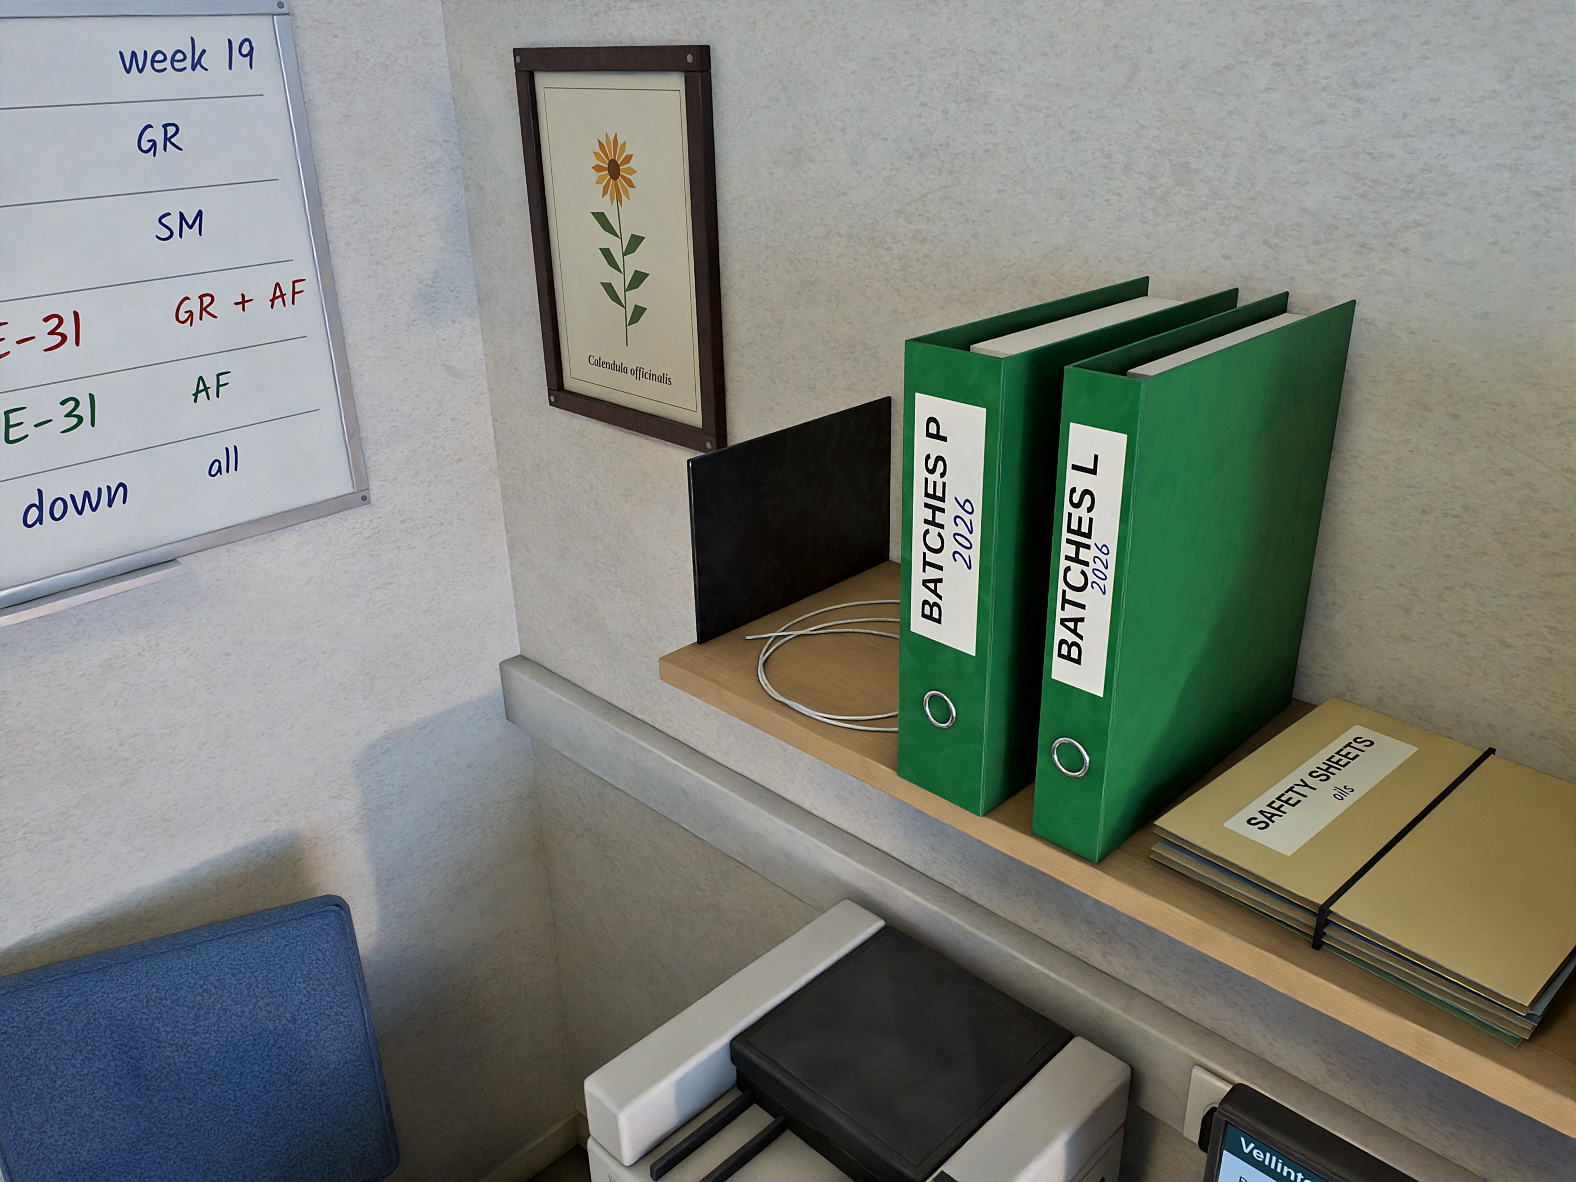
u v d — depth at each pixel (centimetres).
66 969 140.2
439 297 161.6
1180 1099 114.2
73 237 128.8
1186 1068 112.5
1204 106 88.9
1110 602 71.9
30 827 143.0
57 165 126.0
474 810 189.1
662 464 147.6
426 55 151.5
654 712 165.5
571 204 143.4
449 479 170.1
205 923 162.1
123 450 138.0
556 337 153.1
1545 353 78.3
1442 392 83.3
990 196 103.9
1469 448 83.2
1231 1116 83.5
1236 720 89.3
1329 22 81.3
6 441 129.5
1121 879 77.4
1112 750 75.8
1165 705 79.7
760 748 150.9
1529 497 81.5
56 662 140.1
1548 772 86.0
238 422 146.3
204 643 151.8
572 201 143.1
